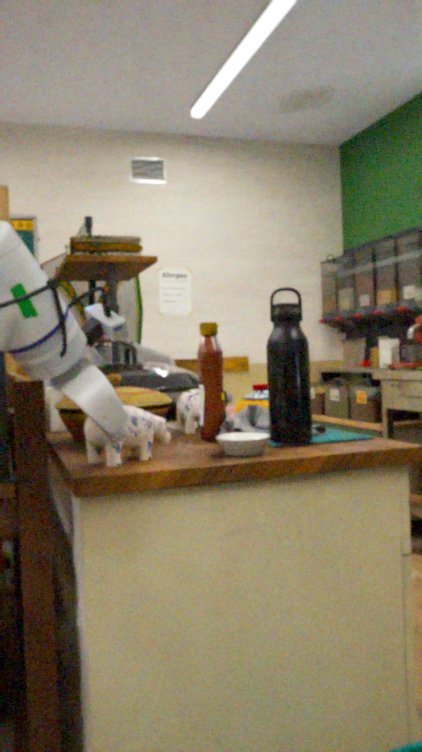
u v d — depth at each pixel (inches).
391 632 41.21
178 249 168.26
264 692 38.53
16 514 38.72
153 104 148.03
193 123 160.96
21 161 156.02
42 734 38.91
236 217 173.14
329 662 39.86
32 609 38.67
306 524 39.30
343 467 39.38
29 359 32.97
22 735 58.41
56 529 53.34
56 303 32.51
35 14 108.13
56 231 158.68
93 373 34.21
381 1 108.48
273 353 42.78
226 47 122.32
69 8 106.73
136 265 87.49
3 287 30.44
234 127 164.92
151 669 36.39
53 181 158.37
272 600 38.64
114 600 35.72
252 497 38.20
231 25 114.30
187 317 169.15
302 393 42.58
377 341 167.53
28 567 38.58
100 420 33.53
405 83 142.10
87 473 35.59
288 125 165.06
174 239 167.91
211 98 139.79
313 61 129.63
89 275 95.48
